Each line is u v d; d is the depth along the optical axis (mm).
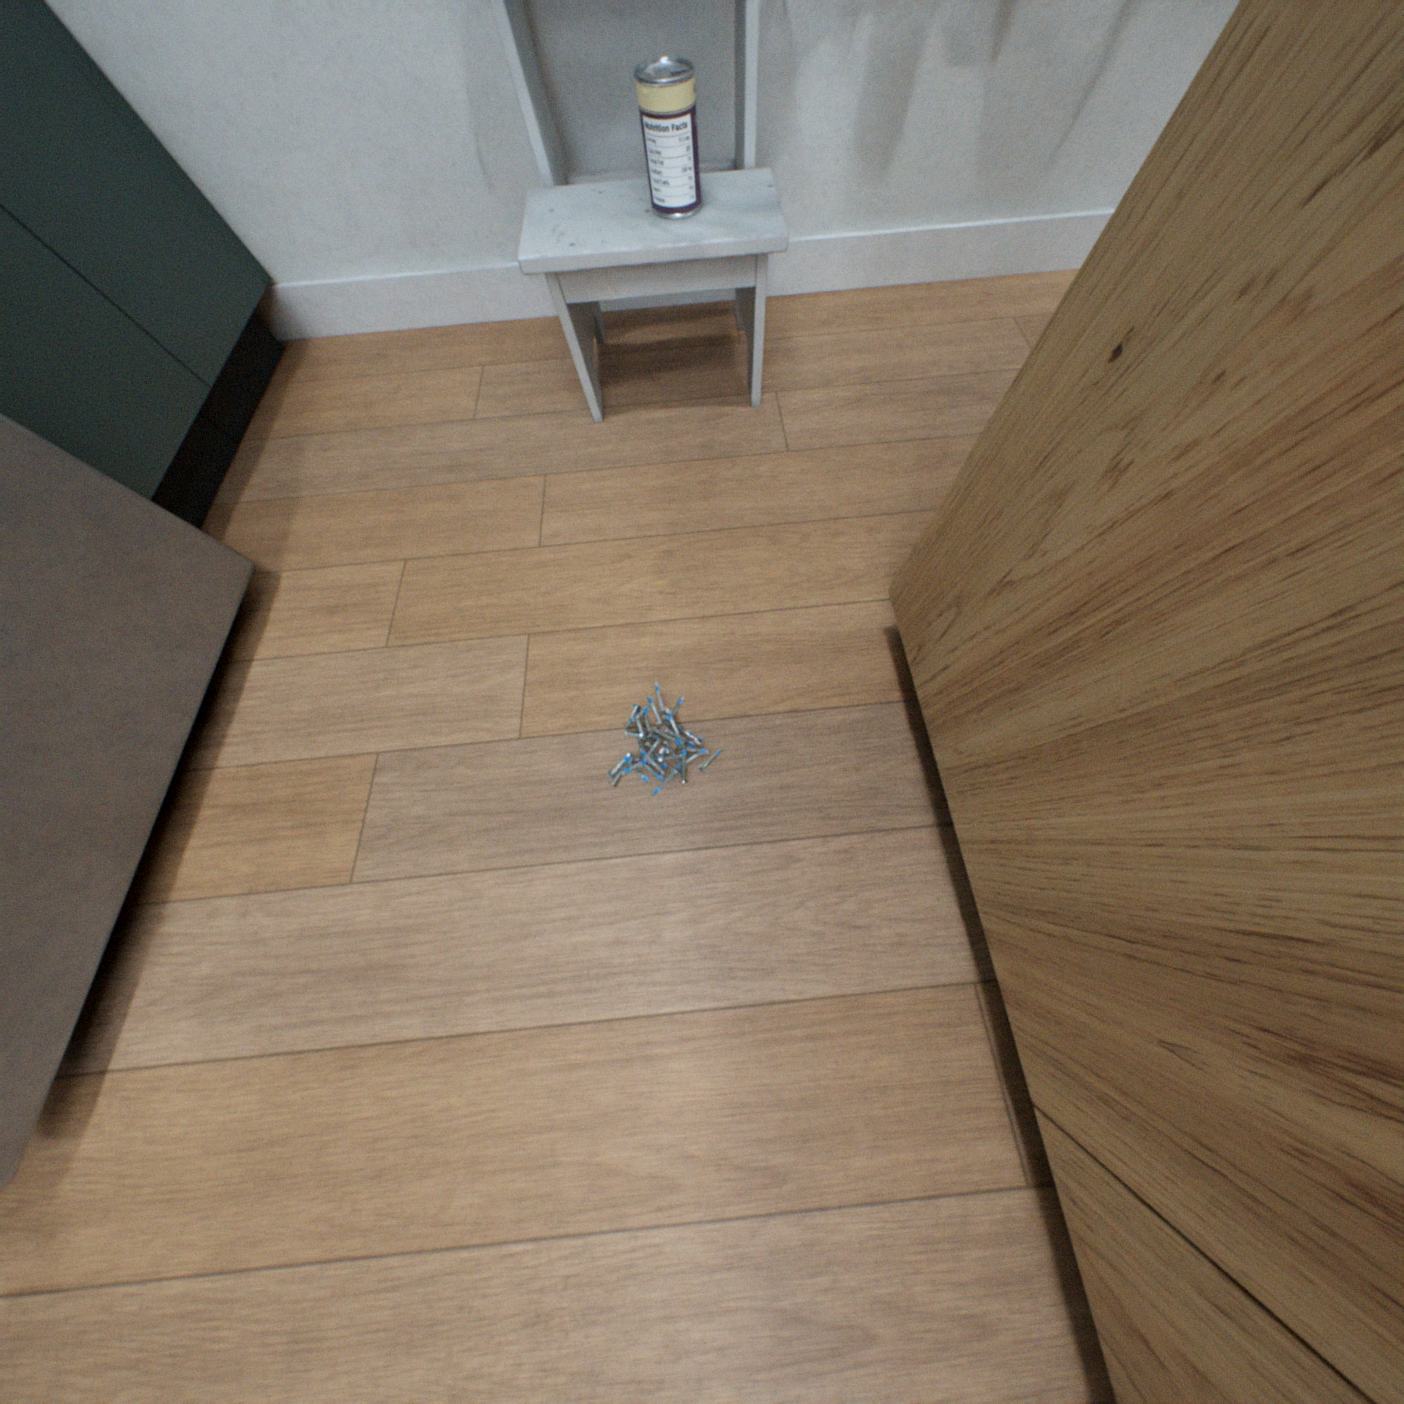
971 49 664
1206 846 195
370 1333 373
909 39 651
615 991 462
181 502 703
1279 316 154
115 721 476
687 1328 369
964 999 450
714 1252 385
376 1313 377
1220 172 167
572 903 495
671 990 461
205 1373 367
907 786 534
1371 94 129
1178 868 209
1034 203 839
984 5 629
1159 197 189
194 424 732
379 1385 362
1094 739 249
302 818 541
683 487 731
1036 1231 384
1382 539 136
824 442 762
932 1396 351
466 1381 361
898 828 516
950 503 371
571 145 716
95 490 478
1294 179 147
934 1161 404
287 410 837
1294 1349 180
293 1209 404
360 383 862
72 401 547
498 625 639
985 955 464
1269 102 151
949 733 410
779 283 911
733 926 482
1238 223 163
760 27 629
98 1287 389
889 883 493
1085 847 263
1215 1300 211
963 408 784
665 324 905
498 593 661
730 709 579
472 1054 445
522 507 725
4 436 419
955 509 364
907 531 682
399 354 893
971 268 918
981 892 382
